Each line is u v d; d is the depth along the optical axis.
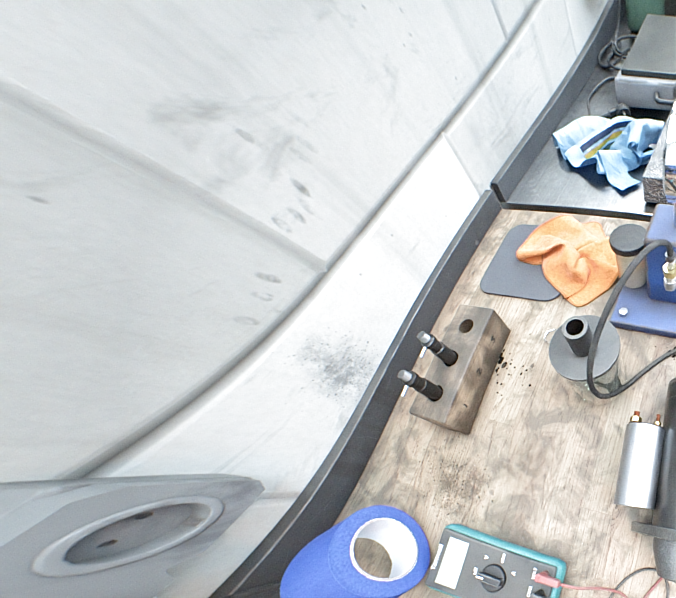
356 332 0.420
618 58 0.850
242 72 0.315
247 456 0.347
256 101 0.320
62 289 0.267
